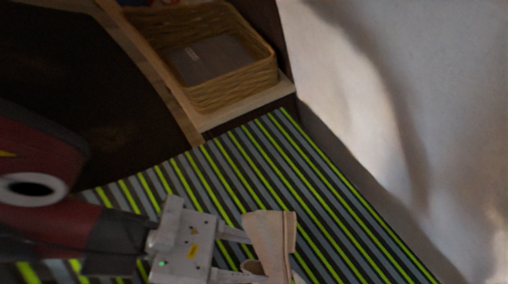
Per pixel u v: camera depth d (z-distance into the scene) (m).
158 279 0.507
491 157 0.573
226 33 1.319
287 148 1.093
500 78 0.470
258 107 1.188
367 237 0.945
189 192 0.991
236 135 1.111
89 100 2.327
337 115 1.041
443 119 0.625
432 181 0.778
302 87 1.167
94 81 2.415
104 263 0.480
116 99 2.358
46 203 0.443
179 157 1.055
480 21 0.445
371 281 0.880
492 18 0.428
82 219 0.455
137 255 0.481
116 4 1.346
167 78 1.196
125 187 0.989
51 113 2.238
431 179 0.777
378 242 0.938
